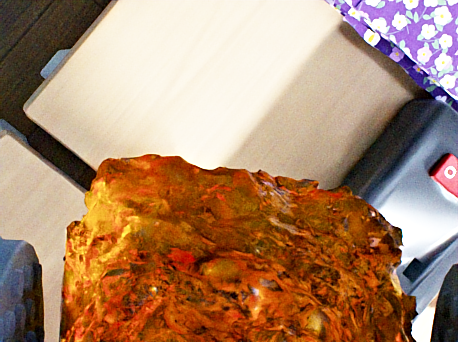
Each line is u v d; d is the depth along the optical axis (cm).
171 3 37.7
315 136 40.1
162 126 38.2
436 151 38.3
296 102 39.7
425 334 42.9
